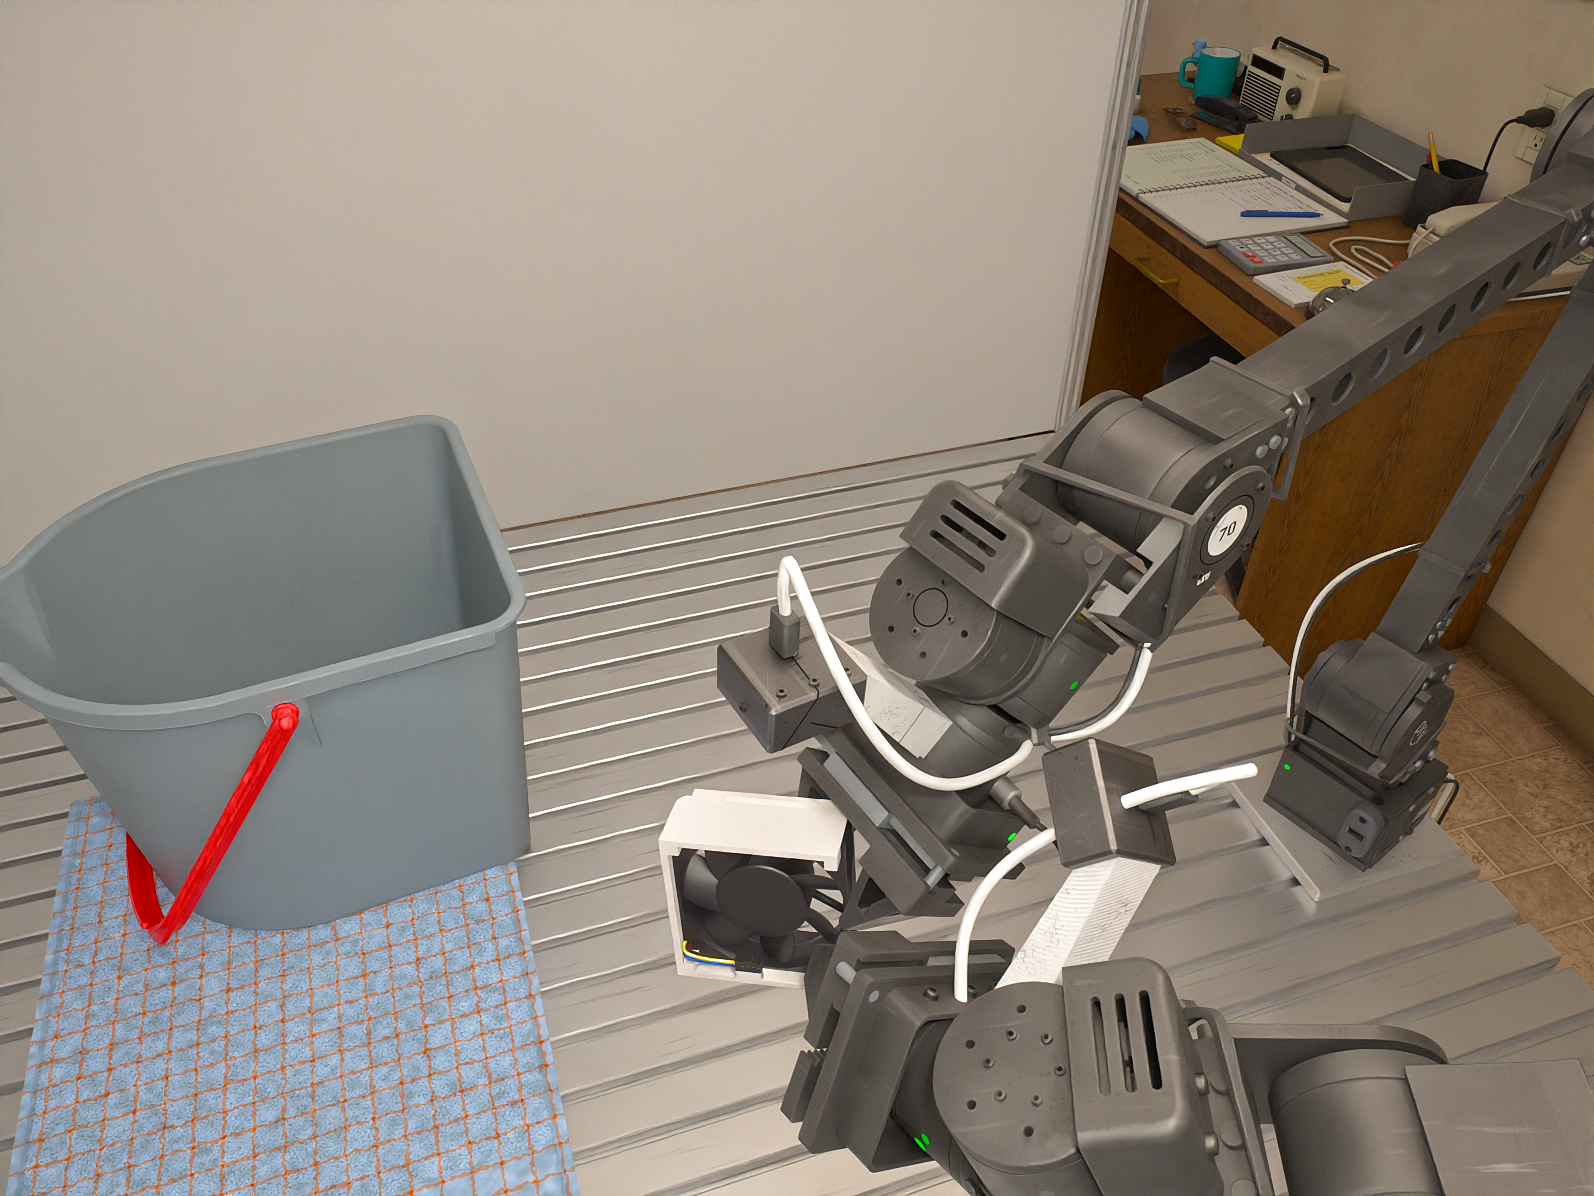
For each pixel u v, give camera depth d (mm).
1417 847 959
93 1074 816
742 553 1281
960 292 1306
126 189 985
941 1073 352
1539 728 2122
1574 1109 332
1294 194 2073
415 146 1035
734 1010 859
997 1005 361
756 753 1054
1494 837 1931
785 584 413
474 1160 772
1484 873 1876
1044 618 451
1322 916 923
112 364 1069
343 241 1065
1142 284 2495
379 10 961
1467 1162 328
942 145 1190
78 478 1125
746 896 535
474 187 1072
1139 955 896
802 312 1259
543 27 1007
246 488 955
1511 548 2129
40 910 923
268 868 850
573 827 989
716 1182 776
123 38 919
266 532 983
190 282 1046
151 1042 835
